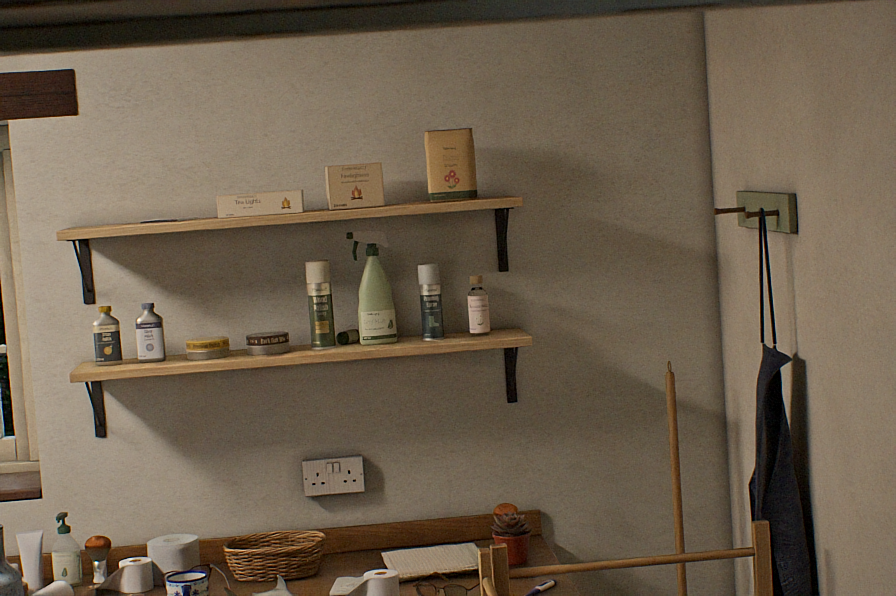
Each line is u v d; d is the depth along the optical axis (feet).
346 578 12.309
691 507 13.524
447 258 13.193
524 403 13.338
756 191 11.958
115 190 12.930
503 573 10.715
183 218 12.453
